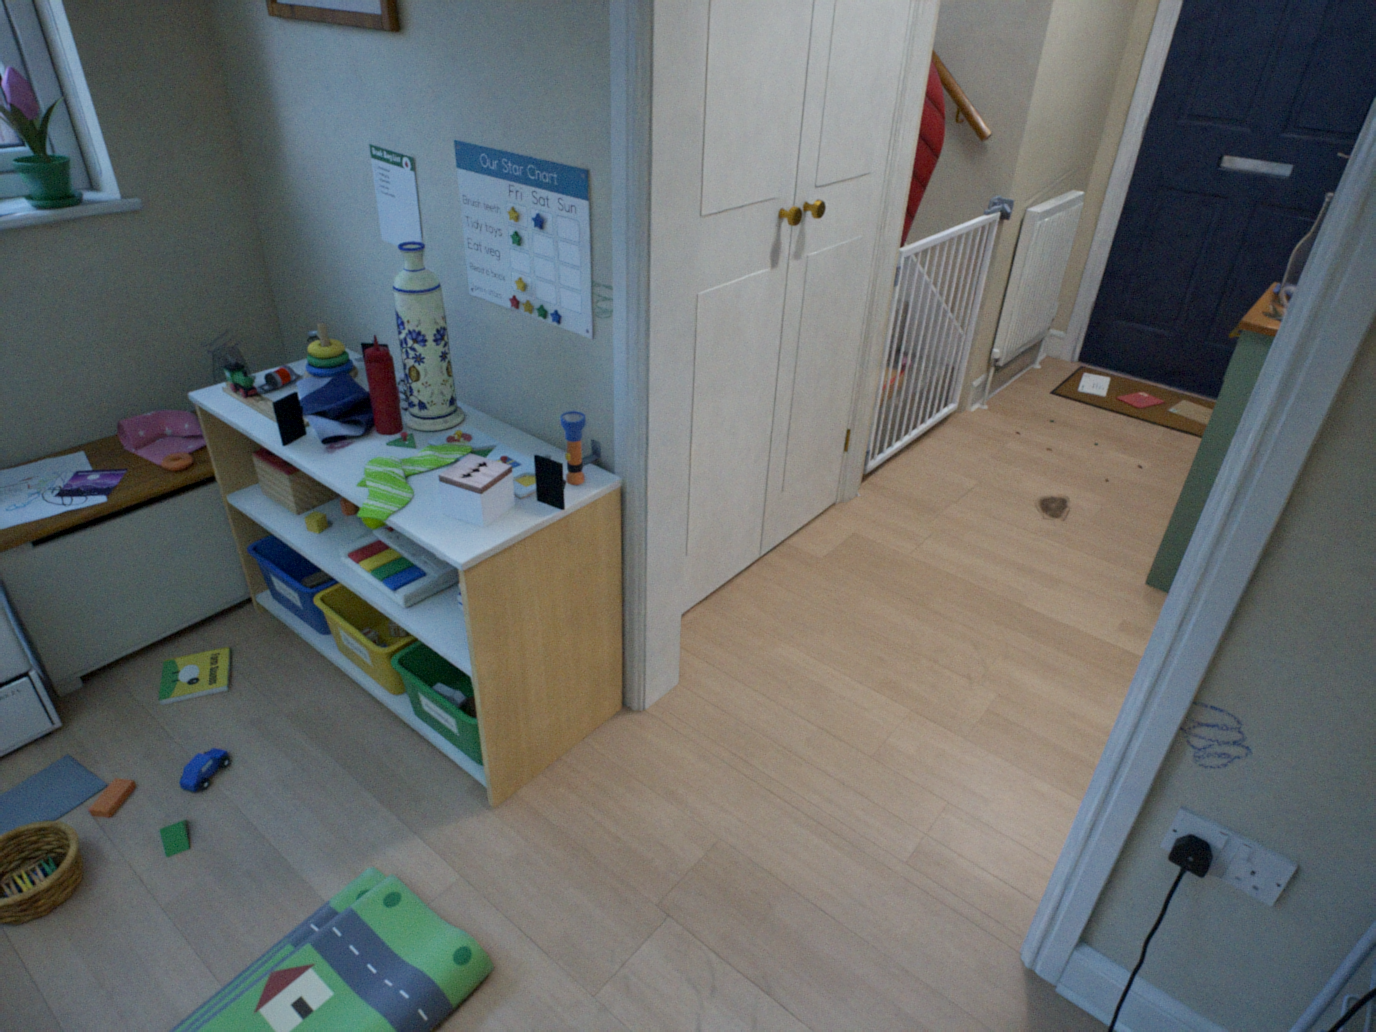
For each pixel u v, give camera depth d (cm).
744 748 192.7
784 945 154.1
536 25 141.1
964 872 168.3
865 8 193.4
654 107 133.2
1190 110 335.2
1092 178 365.7
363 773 182.3
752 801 180.5
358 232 198.3
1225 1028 133.1
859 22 193.5
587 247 153.1
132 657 208.6
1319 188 319.4
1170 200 351.0
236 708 196.2
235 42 199.5
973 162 305.3
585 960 150.2
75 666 196.6
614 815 176.0
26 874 158.5
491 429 183.2
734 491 226.9
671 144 139.1
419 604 173.8
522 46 144.8
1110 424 344.1
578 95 141.3
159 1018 139.1
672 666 203.7
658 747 191.9
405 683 182.1
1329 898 114.3
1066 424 342.4
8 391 197.8
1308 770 109.4
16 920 151.0
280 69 192.3
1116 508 288.7
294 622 212.9
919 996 147.5
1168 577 247.4
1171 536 242.3
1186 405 360.4
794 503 258.5
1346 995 111.5
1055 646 227.1
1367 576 96.7
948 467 307.9
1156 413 353.8
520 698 169.3
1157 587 250.6
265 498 204.6
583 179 147.3
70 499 189.4
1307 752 108.6
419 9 156.9
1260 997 127.0
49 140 201.1
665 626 194.3
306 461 168.4
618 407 162.6
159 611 207.3
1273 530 99.6
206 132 210.0
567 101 143.3
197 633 216.9
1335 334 88.4
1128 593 248.4
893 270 252.2
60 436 209.4
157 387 222.6
